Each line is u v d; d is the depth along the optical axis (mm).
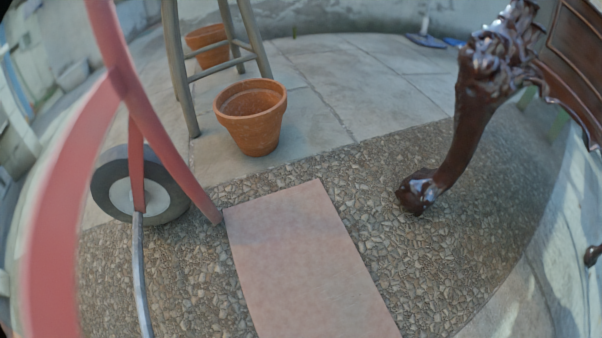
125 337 195
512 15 92
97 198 217
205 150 470
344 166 445
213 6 718
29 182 365
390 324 252
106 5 65
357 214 377
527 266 275
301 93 619
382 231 356
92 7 55
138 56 1117
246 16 386
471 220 362
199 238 339
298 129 515
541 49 89
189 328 239
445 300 270
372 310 268
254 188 408
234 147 476
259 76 695
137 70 896
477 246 325
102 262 275
